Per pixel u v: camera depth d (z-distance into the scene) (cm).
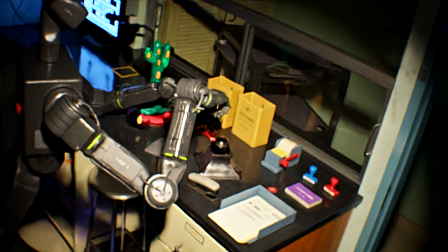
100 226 248.1
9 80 266.9
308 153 197.0
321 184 177.7
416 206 312.4
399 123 159.5
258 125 189.3
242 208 153.9
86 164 224.5
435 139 294.8
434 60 146.1
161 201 130.0
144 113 197.5
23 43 249.7
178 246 161.4
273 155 178.8
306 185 175.4
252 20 206.7
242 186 168.0
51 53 137.2
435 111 291.6
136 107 203.5
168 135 136.1
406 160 163.6
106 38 268.4
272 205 158.9
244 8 212.2
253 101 200.6
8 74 266.6
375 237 178.3
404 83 155.5
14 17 271.8
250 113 190.9
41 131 135.1
